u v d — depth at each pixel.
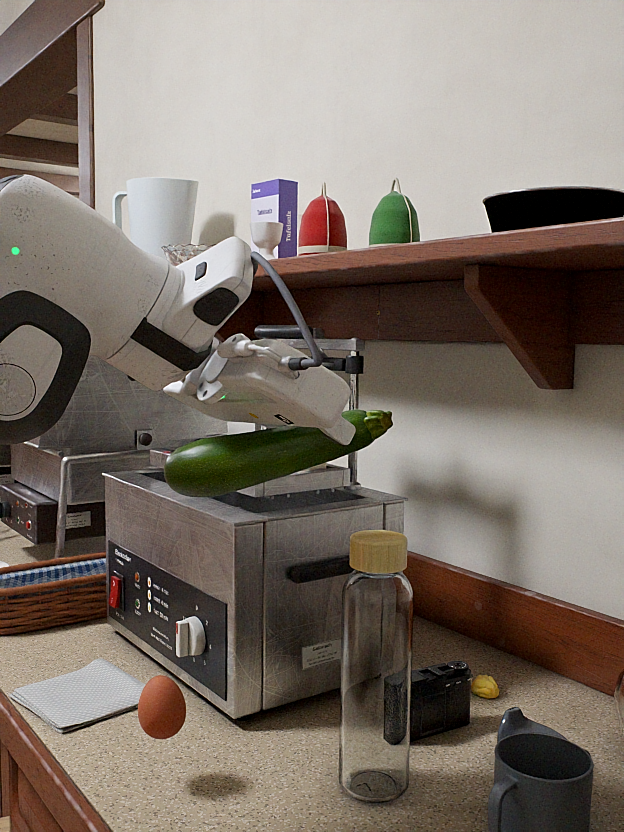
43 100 2.978
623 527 0.959
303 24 1.418
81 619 1.183
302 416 0.599
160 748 0.829
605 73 0.949
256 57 1.542
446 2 1.145
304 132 1.431
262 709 0.888
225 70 1.636
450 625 1.170
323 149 1.389
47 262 0.543
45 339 0.548
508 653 1.086
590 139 0.970
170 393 0.699
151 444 1.383
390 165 1.255
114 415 1.349
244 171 1.596
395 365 1.268
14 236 0.534
